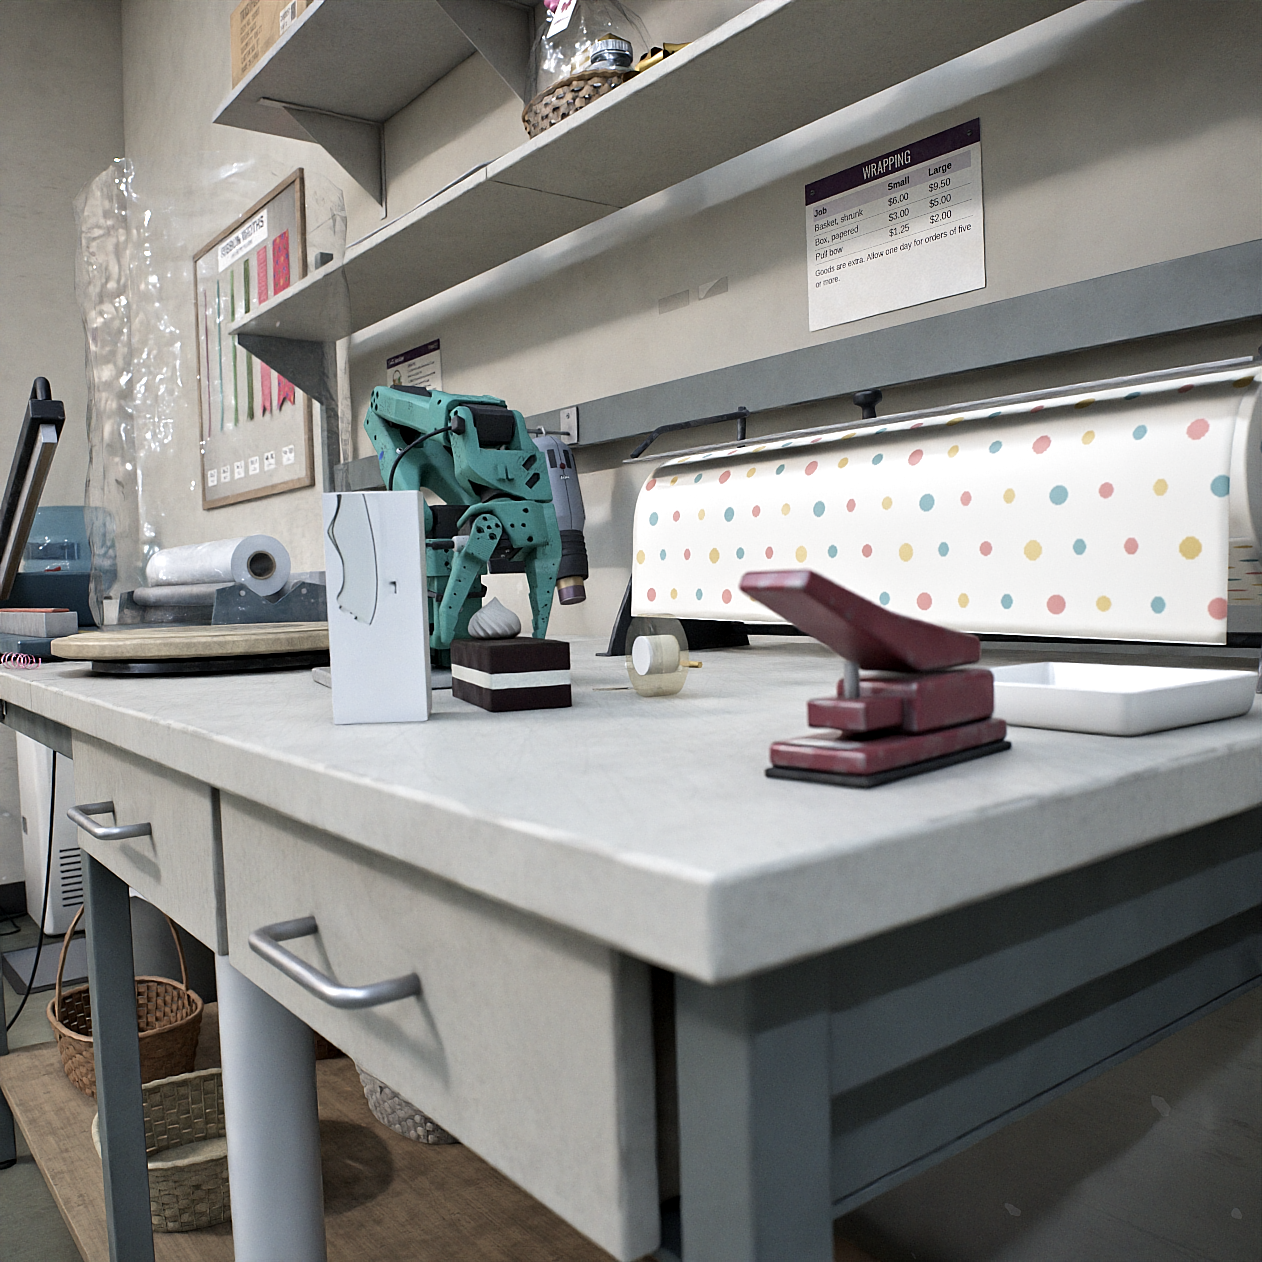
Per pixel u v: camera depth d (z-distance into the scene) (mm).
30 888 3379
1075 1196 1098
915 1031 410
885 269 1227
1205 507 709
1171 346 983
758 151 1373
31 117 3493
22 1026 2568
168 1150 1560
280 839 641
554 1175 427
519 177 1398
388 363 2192
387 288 1900
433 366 2048
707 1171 373
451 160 1965
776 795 410
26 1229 1725
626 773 467
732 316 1425
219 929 748
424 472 906
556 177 1402
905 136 1198
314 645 1114
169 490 3417
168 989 1969
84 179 3593
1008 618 825
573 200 1491
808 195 1310
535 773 475
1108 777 425
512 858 384
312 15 1735
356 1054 571
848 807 385
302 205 2482
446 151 1978
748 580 418
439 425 829
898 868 349
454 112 1949
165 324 3374
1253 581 725
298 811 540
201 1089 1600
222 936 749
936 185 1168
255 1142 1065
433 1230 1360
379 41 1830
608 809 395
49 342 3541
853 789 416
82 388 3603
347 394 2354
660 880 320
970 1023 430
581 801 411
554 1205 428
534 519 796
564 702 717
